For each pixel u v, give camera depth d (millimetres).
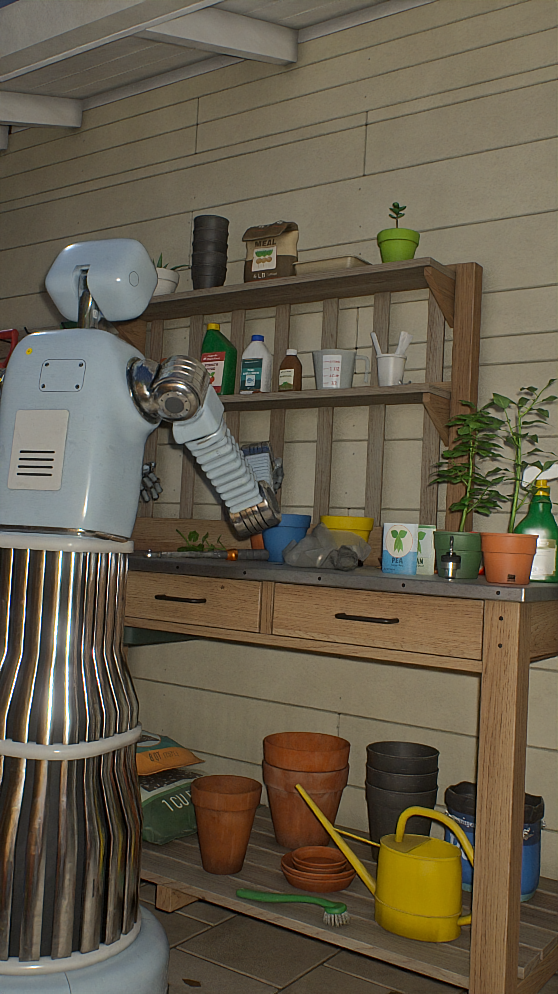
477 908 1534
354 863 1827
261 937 2174
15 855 1462
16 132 3345
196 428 1642
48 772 1480
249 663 2592
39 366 1613
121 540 1631
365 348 2449
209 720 2658
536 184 2211
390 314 2413
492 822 1529
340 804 2397
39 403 1598
